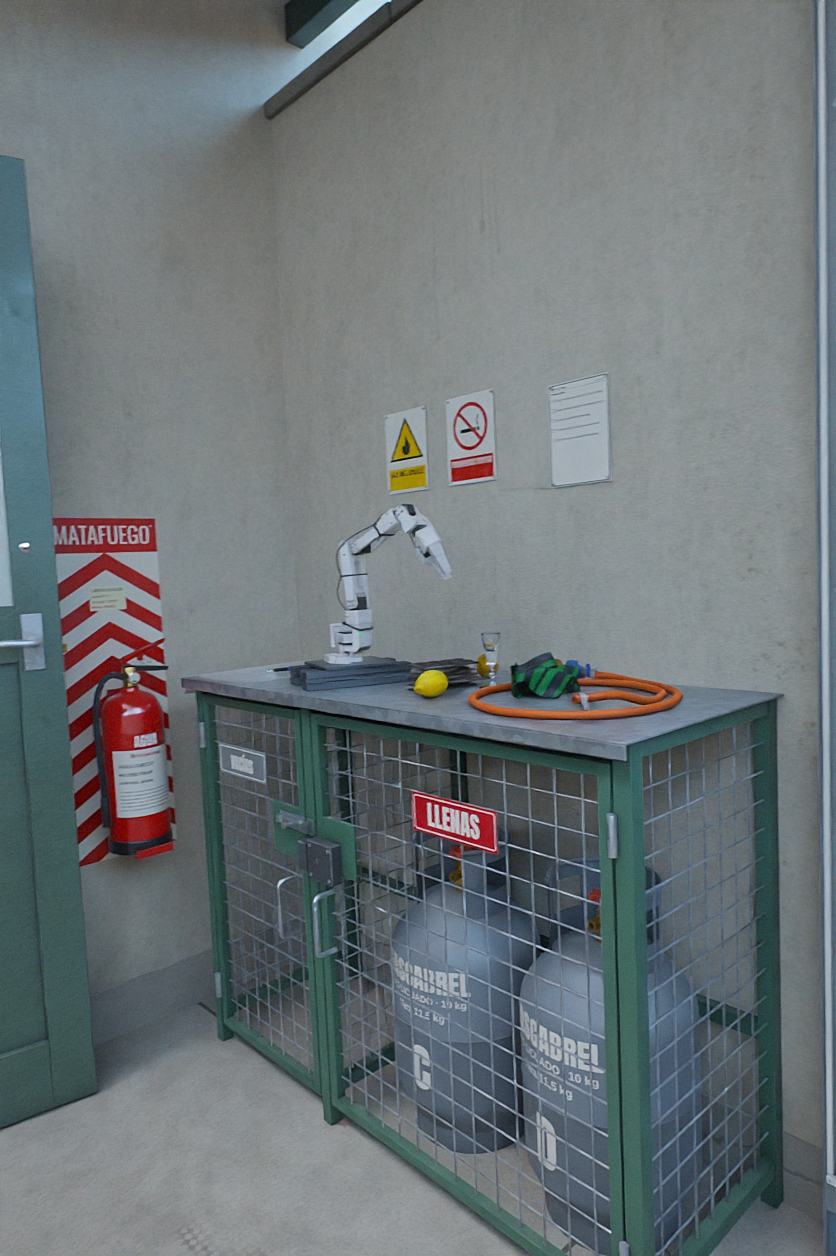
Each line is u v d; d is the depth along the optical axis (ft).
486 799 6.401
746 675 4.775
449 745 4.504
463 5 5.906
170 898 7.255
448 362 6.308
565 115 5.357
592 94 5.199
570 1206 4.198
